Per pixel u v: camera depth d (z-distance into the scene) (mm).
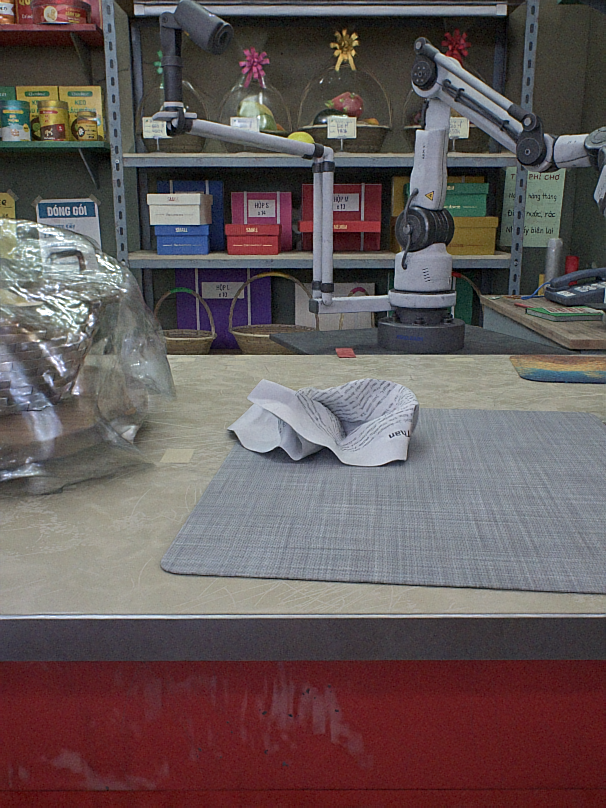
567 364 1004
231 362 1028
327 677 418
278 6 2365
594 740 429
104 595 409
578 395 847
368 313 2899
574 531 486
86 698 421
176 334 2990
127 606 398
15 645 392
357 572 431
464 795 437
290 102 2782
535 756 431
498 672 418
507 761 432
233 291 2877
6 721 424
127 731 426
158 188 2772
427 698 422
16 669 416
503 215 2879
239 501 536
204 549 460
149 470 605
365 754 430
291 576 426
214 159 2443
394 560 446
